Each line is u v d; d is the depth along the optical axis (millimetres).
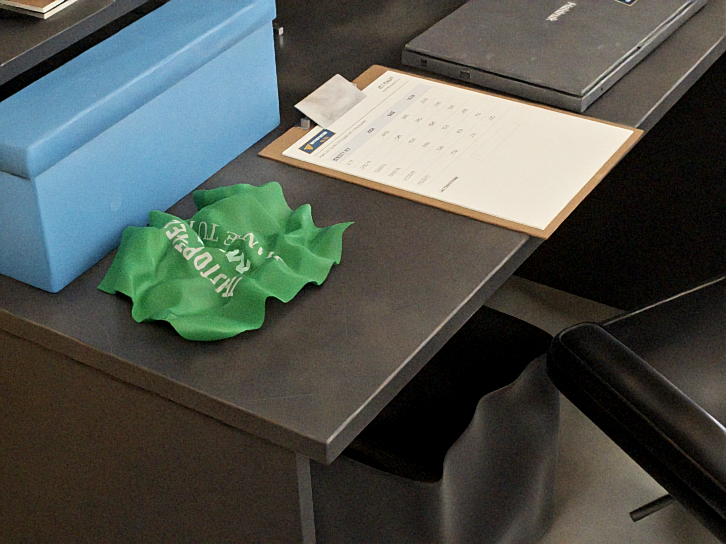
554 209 1372
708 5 1745
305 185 1437
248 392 1173
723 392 1557
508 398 1805
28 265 1296
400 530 1686
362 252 1334
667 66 1617
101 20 1358
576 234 2369
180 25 1395
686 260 2272
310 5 1792
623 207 2289
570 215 2356
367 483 1674
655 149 2200
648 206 2261
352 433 1150
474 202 1388
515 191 1402
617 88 1579
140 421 1267
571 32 1636
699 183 2186
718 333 1636
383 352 1209
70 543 1451
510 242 1338
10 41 1303
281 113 1563
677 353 1606
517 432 1821
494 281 1306
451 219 1374
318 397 1164
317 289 1288
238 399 1166
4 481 1463
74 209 1287
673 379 1574
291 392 1171
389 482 1652
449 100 1561
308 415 1146
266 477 1203
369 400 1160
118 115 1298
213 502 1267
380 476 1654
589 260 2382
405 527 1678
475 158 1457
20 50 1287
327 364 1199
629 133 1486
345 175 1444
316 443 1125
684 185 2203
